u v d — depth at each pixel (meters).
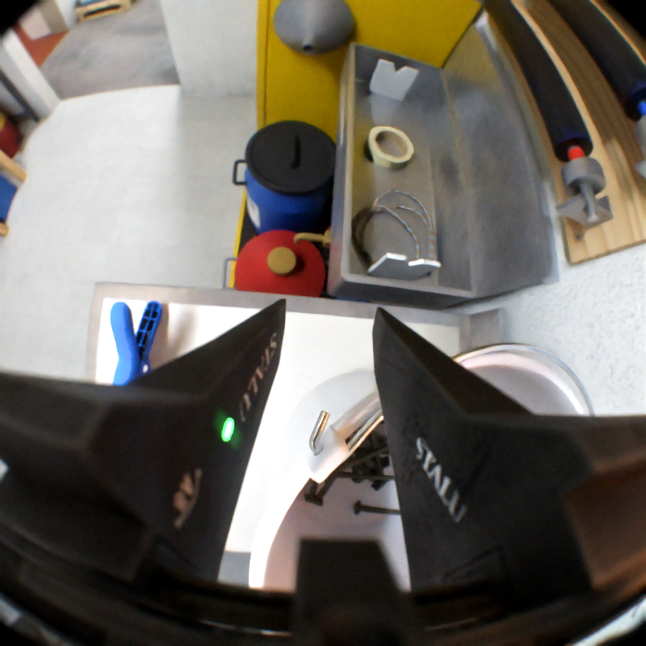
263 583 0.131
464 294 0.468
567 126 0.207
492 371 0.215
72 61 1.205
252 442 0.073
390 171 0.596
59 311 1.131
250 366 0.063
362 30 0.480
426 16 0.411
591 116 0.215
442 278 0.571
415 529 0.057
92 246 1.191
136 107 1.283
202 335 0.408
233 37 0.971
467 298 0.477
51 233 1.145
